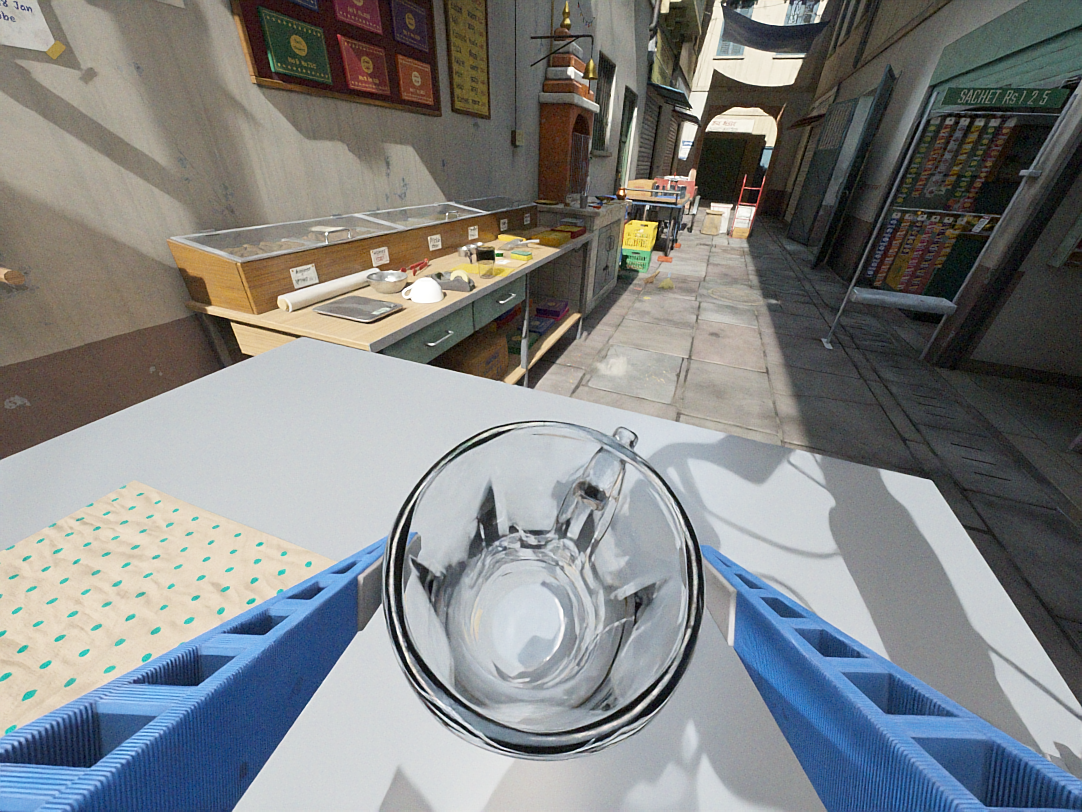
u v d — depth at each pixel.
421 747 0.311
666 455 0.639
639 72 5.898
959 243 3.634
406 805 0.282
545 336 2.639
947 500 1.795
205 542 0.459
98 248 1.058
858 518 0.541
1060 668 1.187
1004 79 3.095
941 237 2.788
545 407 0.744
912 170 2.676
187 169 1.197
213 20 1.173
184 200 1.208
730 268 5.743
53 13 0.900
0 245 0.906
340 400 0.731
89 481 0.531
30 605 0.387
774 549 0.490
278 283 1.208
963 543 0.511
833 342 3.429
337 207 1.705
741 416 2.323
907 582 0.458
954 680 0.370
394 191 1.984
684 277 5.145
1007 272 2.675
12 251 0.924
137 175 1.097
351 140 1.695
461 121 2.345
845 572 0.466
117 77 1.018
